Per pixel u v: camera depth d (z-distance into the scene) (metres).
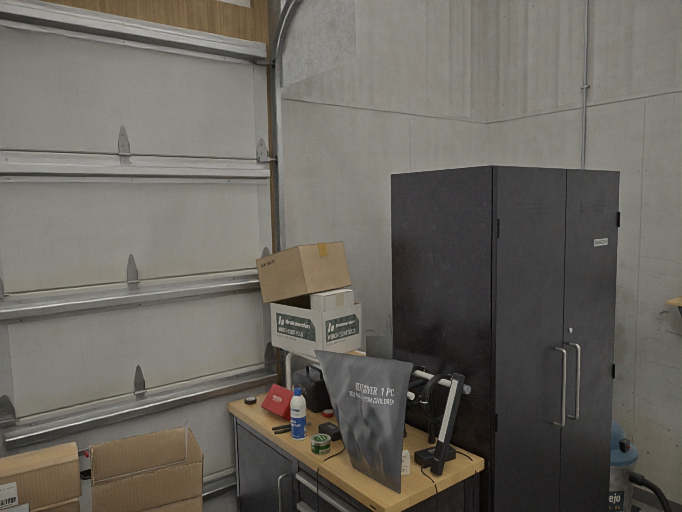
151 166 2.282
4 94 1.968
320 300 2.253
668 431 3.018
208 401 2.563
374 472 1.801
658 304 3.005
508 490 2.003
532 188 1.961
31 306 2.033
